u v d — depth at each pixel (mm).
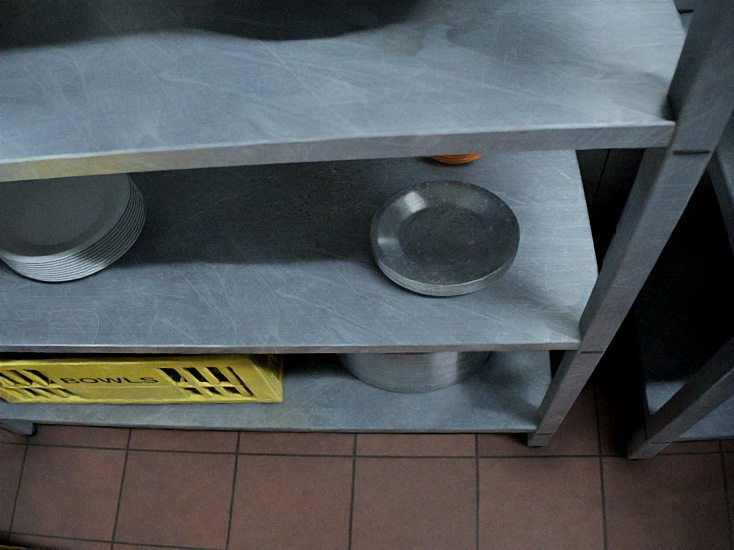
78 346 885
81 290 925
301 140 465
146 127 499
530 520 1177
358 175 925
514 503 1198
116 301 905
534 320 774
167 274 910
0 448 1467
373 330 811
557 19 472
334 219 898
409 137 451
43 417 1307
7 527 1374
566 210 833
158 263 921
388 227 833
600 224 1300
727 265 1087
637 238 537
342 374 1228
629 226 537
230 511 1302
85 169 515
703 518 1106
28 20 598
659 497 1143
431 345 789
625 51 446
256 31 527
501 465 1238
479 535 1184
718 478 1133
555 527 1161
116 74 535
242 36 527
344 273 856
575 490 1185
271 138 469
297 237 897
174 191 976
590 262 793
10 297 944
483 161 894
